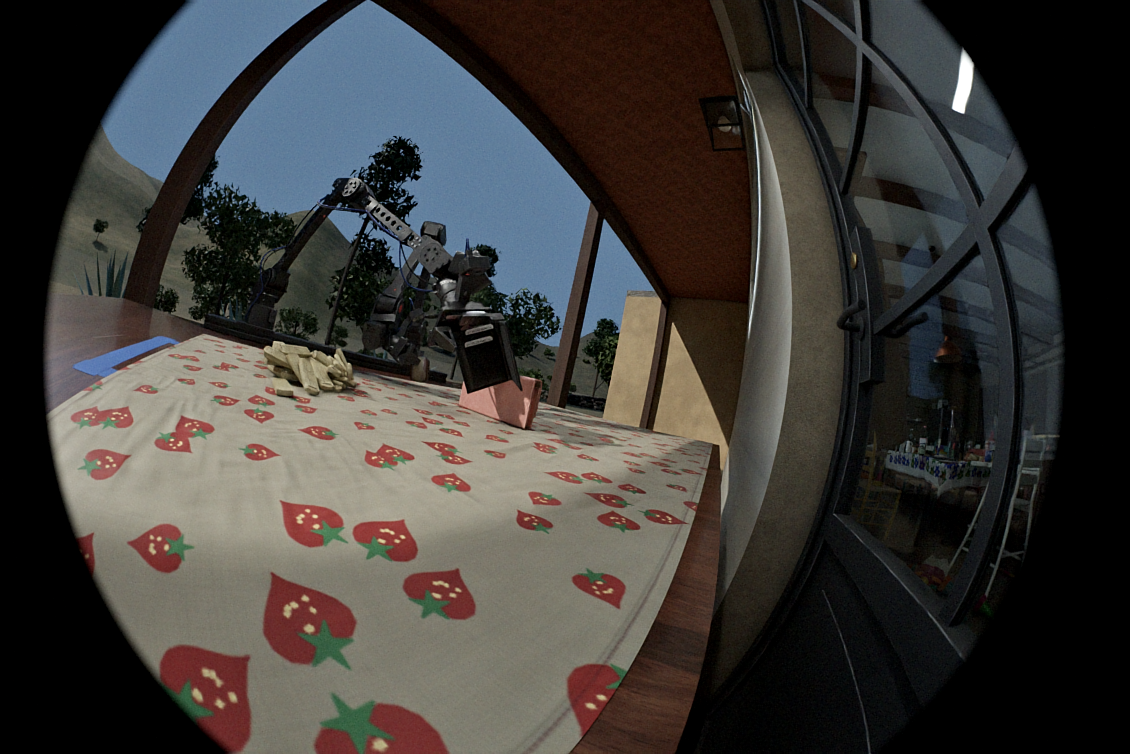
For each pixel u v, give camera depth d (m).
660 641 0.074
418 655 0.051
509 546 0.138
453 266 0.545
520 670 0.056
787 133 0.488
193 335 0.284
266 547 0.060
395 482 0.174
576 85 1.496
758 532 0.421
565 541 0.156
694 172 2.084
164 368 0.111
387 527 0.118
